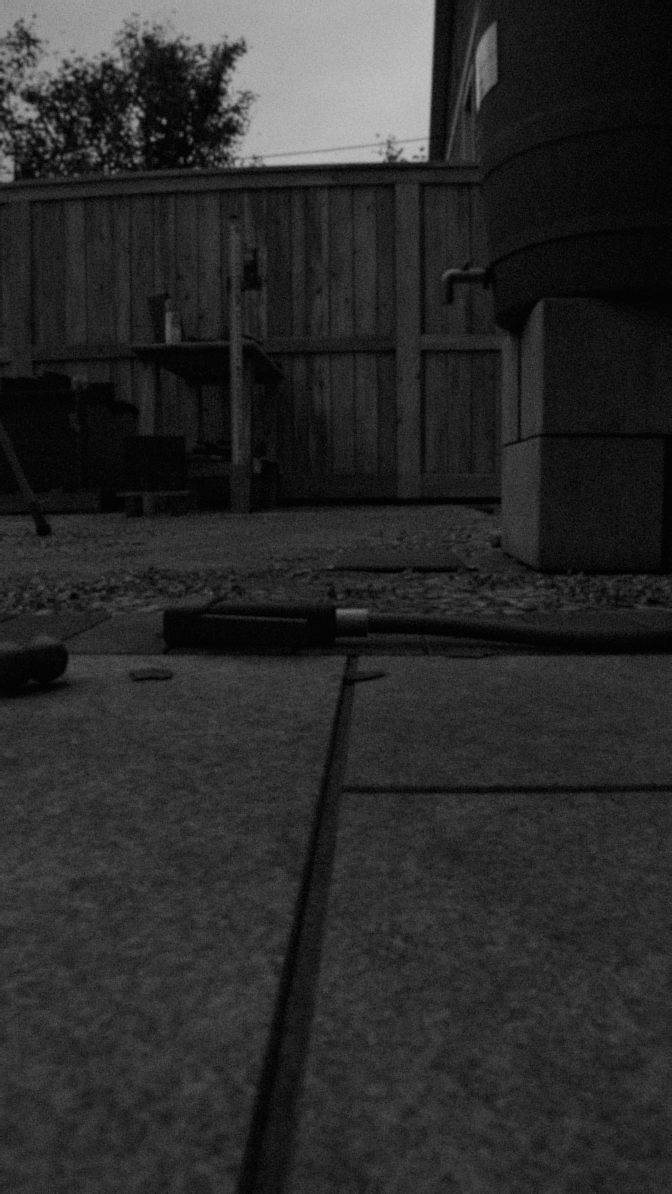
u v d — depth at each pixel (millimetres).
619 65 1129
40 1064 187
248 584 1153
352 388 5142
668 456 1274
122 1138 164
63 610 938
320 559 1524
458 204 4971
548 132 1201
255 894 275
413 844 313
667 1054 188
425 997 216
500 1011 208
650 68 1116
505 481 1597
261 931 251
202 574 1239
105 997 215
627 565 1267
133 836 321
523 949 238
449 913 260
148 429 3948
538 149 1221
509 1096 177
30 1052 191
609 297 1220
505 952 237
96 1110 173
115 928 252
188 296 5125
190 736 452
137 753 423
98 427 4391
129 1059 190
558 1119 169
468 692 544
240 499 3730
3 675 532
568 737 443
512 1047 194
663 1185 149
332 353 5122
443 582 1180
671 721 468
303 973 234
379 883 282
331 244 5040
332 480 5202
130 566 1415
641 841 309
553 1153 159
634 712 489
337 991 219
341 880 284
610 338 1224
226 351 3928
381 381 5129
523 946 239
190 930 251
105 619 865
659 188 1145
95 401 4337
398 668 617
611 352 1227
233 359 3661
